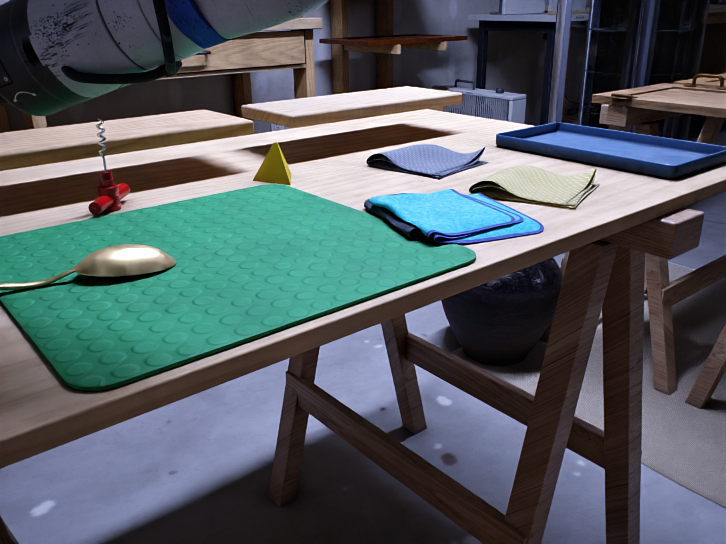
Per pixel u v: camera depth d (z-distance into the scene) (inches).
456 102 46.25
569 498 54.94
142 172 37.34
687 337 80.53
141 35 16.33
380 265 23.53
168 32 15.72
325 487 56.50
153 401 16.72
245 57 90.75
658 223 30.87
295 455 53.92
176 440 62.77
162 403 16.90
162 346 18.17
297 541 50.89
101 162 39.79
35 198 32.60
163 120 36.98
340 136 46.54
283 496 54.35
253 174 36.63
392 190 33.26
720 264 73.72
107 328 19.21
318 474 58.06
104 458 60.41
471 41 148.98
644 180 34.54
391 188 33.61
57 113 99.04
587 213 29.38
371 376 73.06
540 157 39.76
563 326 34.46
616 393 40.14
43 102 17.83
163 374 17.07
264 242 25.89
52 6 16.40
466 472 58.09
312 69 98.45
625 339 37.63
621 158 36.21
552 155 39.57
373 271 23.01
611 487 44.54
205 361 17.67
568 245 26.84
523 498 36.54
